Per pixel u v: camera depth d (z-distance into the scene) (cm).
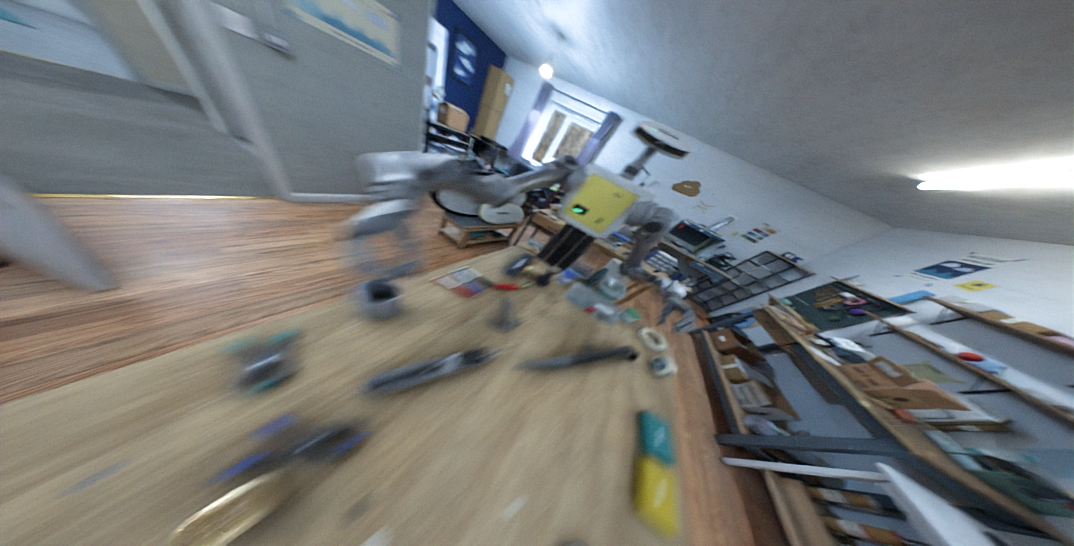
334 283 123.6
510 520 27.8
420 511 25.4
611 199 73.9
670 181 320.4
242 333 31.9
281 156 140.0
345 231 24.0
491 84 338.7
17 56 168.2
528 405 40.7
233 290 99.7
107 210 105.1
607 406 47.7
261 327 33.4
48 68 171.9
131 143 145.0
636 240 86.3
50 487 18.3
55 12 254.3
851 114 126.4
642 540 31.6
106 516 18.3
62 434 20.4
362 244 24.0
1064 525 83.7
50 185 103.6
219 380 27.2
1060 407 94.7
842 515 119.3
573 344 59.3
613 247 174.6
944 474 89.4
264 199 153.9
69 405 21.7
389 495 25.4
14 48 174.5
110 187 114.9
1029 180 105.8
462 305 54.1
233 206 137.9
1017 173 111.1
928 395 106.1
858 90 110.2
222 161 168.0
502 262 78.9
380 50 132.6
